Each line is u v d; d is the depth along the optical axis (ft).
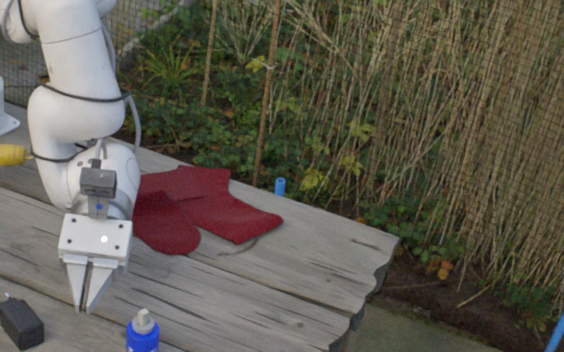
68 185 4.860
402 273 9.233
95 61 4.712
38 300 4.868
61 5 4.616
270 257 5.261
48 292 4.934
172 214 5.417
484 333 8.921
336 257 5.315
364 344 8.746
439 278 9.152
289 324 4.918
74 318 4.807
